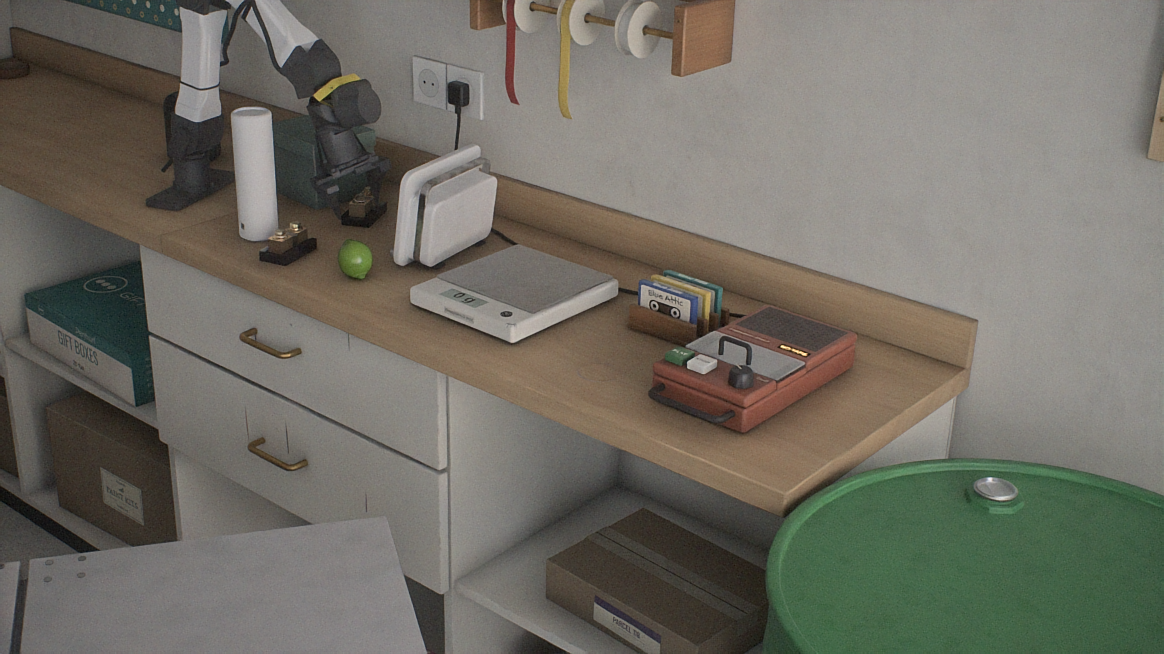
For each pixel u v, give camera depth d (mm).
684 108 2274
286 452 2450
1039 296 1979
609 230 2421
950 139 1996
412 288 2194
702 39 2114
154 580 1624
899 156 2054
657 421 1897
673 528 2318
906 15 1984
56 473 3129
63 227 3088
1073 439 2008
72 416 3035
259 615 1569
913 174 2048
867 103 2062
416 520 2270
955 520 1731
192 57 2516
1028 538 1699
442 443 2185
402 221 2306
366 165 2432
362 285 2283
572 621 2206
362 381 2255
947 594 1592
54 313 2925
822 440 1860
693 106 2261
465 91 2542
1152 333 1891
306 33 2418
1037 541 1694
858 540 1687
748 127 2206
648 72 2299
